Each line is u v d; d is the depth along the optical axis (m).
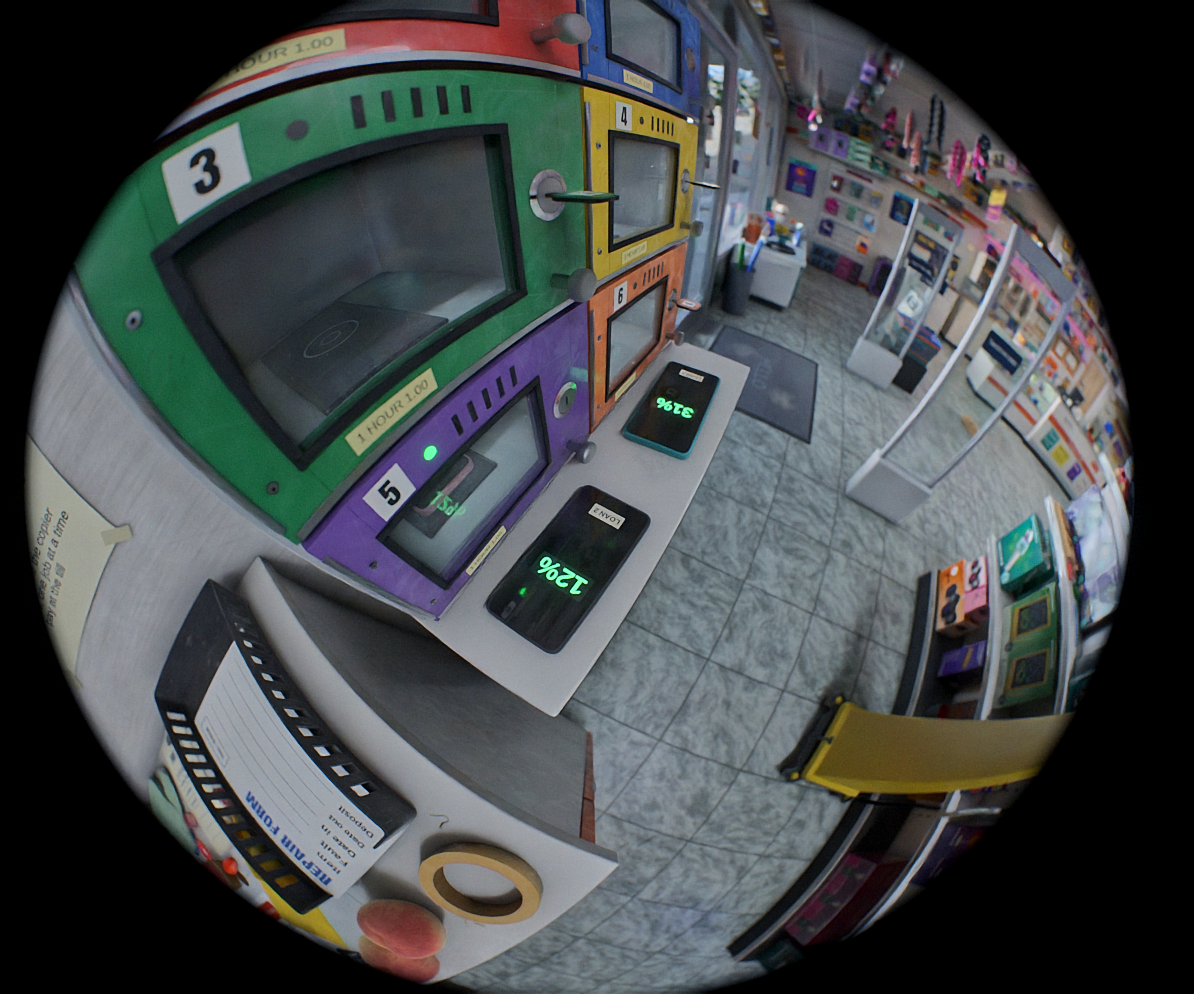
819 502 1.327
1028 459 1.413
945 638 0.734
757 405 1.680
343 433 0.115
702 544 1.251
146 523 0.143
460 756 0.256
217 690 0.180
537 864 0.136
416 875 0.111
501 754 0.324
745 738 0.809
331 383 0.162
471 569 0.261
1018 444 1.542
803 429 1.577
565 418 0.288
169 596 0.174
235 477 0.076
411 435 0.151
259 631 0.240
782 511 1.313
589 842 0.165
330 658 0.252
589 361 0.278
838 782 0.507
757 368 1.876
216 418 0.063
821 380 1.846
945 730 0.279
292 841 0.089
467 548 0.267
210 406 0.059
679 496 0.320
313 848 0.093
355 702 0.221
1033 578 0.354
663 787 0.736
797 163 2.430
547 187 0.128
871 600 1.032
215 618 0.224
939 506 1.249
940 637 0.745
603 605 0.263
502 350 0.177
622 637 1.066
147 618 0.136
